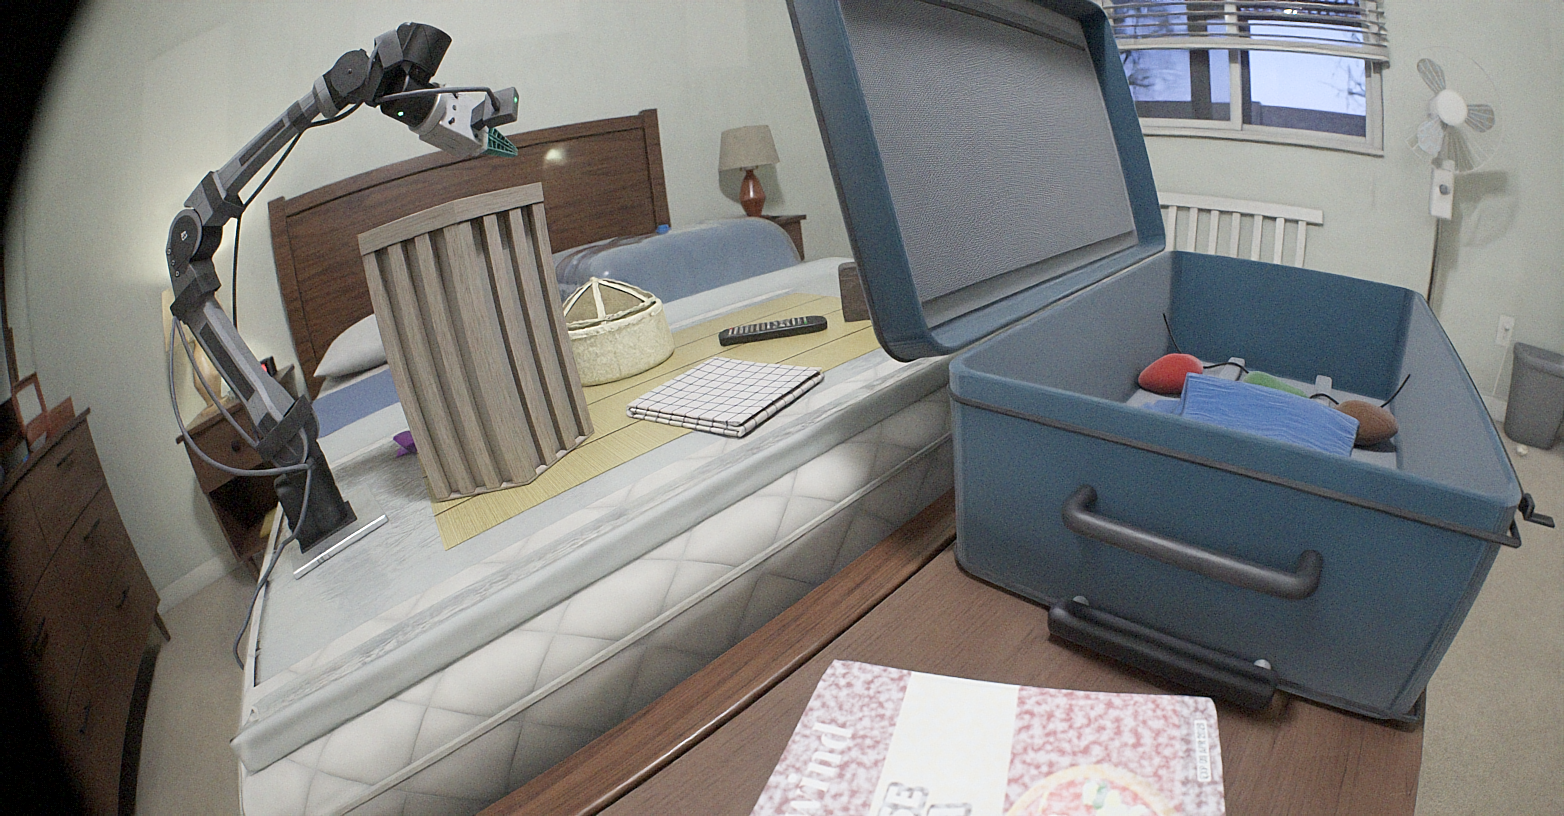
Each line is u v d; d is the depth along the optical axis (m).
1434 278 1.398
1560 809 0.339
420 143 1.475
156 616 0.552
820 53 0.396
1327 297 0.734
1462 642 0.754
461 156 0.549
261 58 0.789
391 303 0.448
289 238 1.102
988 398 0.419
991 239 0.575
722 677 0.432
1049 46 0.703
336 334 1.337
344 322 1.356
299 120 0.320
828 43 0.388
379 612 0.356
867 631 0.447
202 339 0.280
